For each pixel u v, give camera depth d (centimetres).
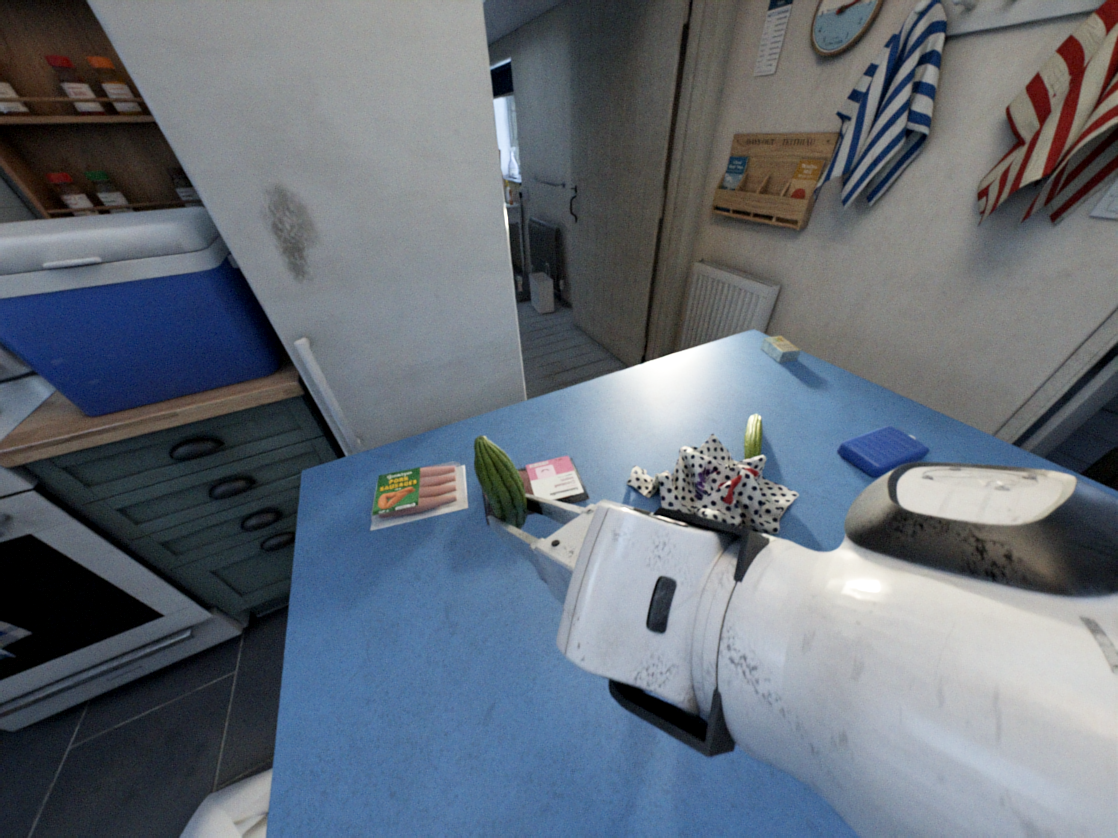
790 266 154.3
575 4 198.6
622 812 41.0
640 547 15.0
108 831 92.9
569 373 255.8
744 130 154.7
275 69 58.2
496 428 94.4
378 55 62.3
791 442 86.6
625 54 177.9
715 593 14.9
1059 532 12.0
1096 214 87.3
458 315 93.0
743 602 14.1
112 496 85.1
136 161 97.3
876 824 10.1
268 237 68.6
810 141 134.0
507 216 380.0
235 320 80.6
